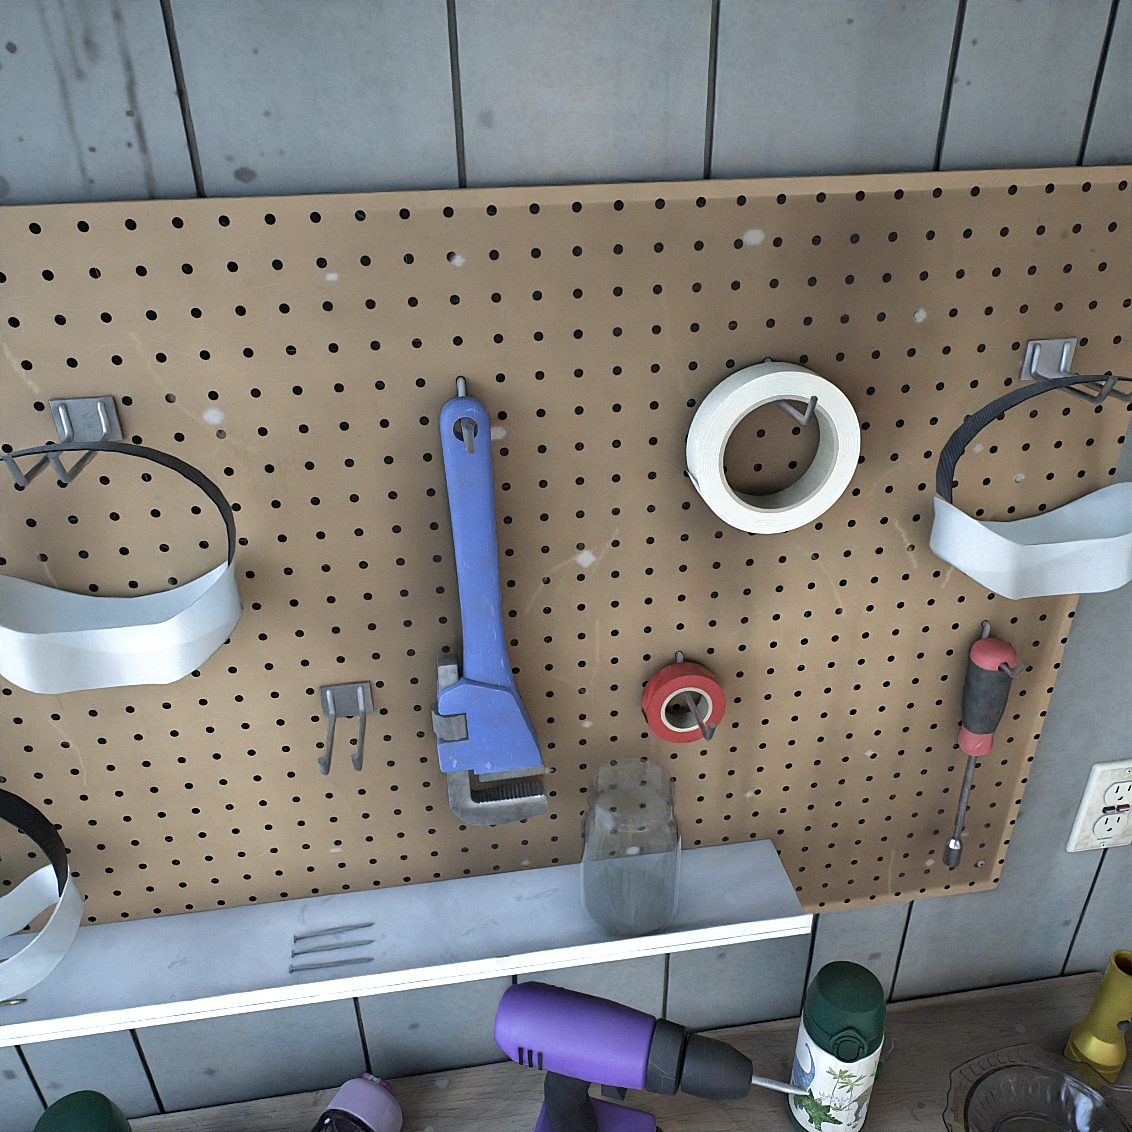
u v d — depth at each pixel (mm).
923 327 637
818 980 837
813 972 990
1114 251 631
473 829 791
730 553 699
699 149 584
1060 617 777
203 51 520
